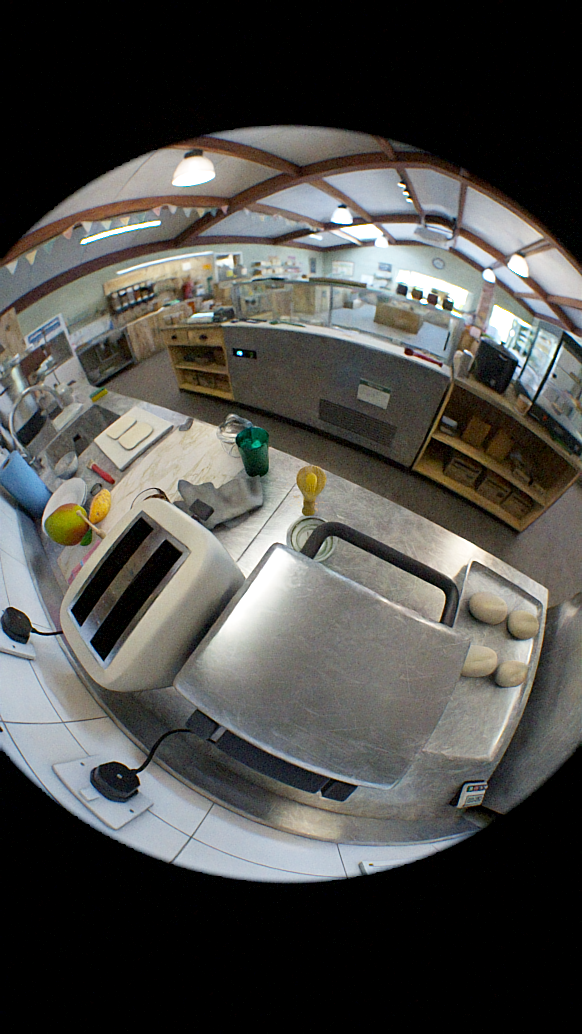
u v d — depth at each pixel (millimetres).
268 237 4029
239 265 2542
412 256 4757
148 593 250
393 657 215
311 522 464
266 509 498
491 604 313
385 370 1204
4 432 555
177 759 171
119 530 256
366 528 470
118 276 2166
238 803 124
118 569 257
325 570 282
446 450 1665
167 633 205
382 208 1985
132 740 159
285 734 169
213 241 3061
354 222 2919
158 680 215
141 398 2575
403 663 209
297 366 1515
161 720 250
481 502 1444
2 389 360
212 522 451
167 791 97
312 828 90
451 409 1557
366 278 6652
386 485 1672
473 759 149
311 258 6102
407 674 201
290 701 193
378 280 6483
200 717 188
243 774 202
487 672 242
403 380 1186
